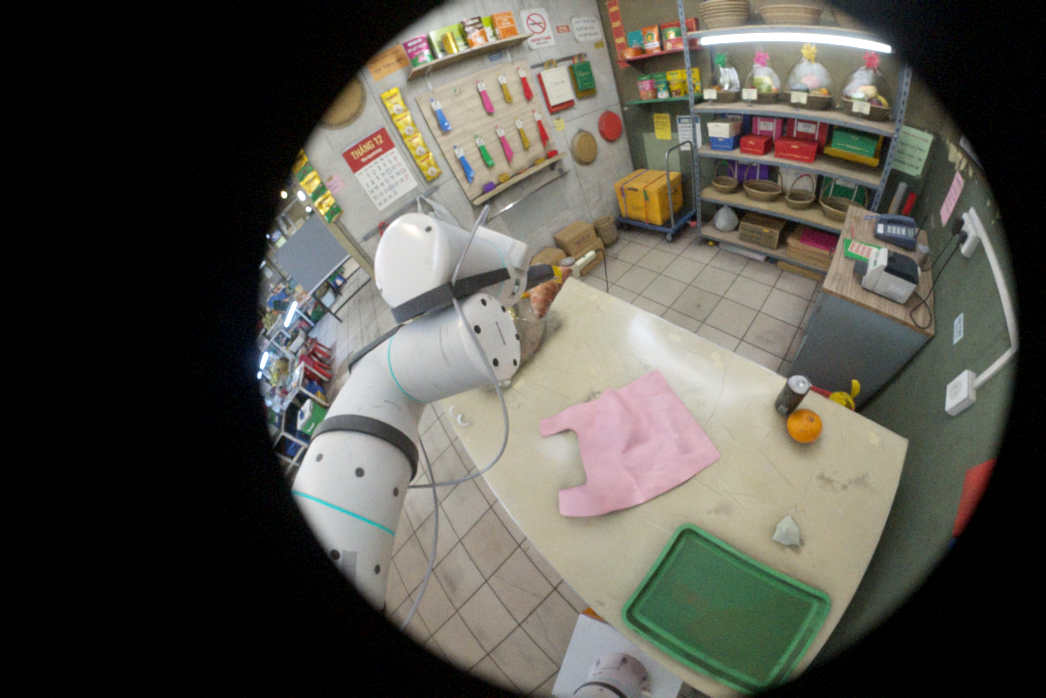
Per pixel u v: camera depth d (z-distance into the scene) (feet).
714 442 1.977
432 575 3.462
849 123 3.415
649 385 2.354
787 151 4.707
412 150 3.929
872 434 1.700
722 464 1.862
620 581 1.472
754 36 3.287
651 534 1.647
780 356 5.199
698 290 6.818
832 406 1.927
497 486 2.028
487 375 0.800
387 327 9.034
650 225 8.253
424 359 0.742
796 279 6.429
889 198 4.593
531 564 3.593
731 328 5.878
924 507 1.250
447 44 3.013
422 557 3.690
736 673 0.935
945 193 2.646
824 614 1.009
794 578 1.267
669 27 4.525
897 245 3.183
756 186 6.346
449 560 3.667
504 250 1.118
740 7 3.085
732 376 2.297
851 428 1.779
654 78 5.900
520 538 3.890
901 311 2.505
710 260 7.498
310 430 5.621
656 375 2.418
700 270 7.294
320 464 0.415
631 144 8.292
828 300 3.067
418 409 0.849
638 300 6.995
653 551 1.572
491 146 5.172
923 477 1.461
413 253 0.659
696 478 1.837
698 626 1.198
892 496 1.381
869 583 1.275
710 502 1.712
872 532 1.286
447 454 5.129
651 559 1.539
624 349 2.711
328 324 11.354
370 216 3.909
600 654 1.462
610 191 8.668
